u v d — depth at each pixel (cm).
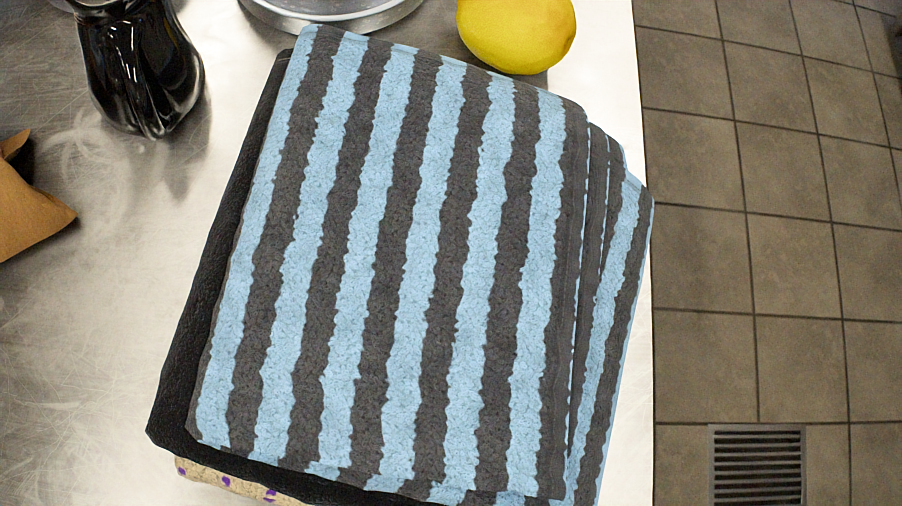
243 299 32.6
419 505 32.5
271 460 31.7
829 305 135.2
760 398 128.1
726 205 139.4
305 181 34.4
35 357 36.5
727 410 126.9
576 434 34.7
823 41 156.0
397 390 32.3
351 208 34.7
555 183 36.2
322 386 32.1
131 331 37.5
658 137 142.5
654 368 128.1
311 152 34.8
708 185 140.3
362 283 33.7
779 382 129.4
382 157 35.6
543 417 32.7
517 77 44.4
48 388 36.0
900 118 151.9
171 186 40.2
